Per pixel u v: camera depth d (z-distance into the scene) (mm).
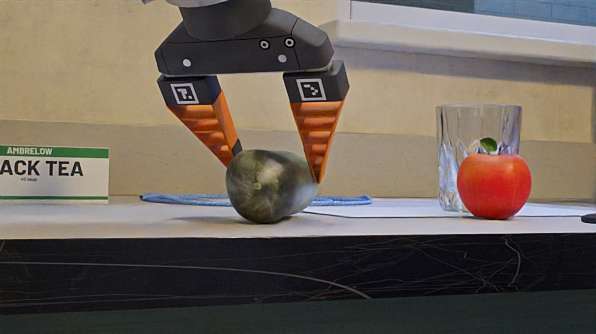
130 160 1083
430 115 1278
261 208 590
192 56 618
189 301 484
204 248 487
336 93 604
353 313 572
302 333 557
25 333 489
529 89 1349
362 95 1233
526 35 1414
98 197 846
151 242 475
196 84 638
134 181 1085
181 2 561
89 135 1063
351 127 1226
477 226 635
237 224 598
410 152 1243
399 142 1236
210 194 1080
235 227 569
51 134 1045
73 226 545
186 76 644
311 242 513
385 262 533
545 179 1339
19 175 812
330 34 1166
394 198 1206
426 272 545
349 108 1225
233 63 611
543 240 581
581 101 1390
